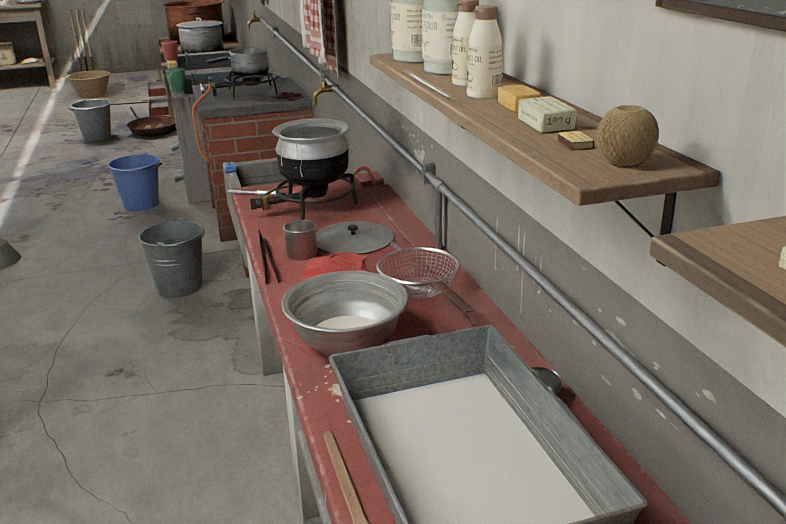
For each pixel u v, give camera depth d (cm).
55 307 351.9
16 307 352.9
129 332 329.5
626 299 131.8
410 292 188.5
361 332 160.0
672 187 102.3
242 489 239.2
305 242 214.0
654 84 115.4
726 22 98.9
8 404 283.6
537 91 148.4
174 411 277.1
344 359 148.3
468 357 156.6
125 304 352.8
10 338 327.4
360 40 282.0
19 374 301.8
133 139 603.8
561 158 110.2
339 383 146.7
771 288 72.6
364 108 291.1
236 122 391.2
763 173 96.5
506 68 164.7
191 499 235.8
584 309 146.8
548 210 155.3
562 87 142.5
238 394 285.7
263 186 273.8
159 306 350.2
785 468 100.3
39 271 387.4
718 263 77.8
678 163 106.8
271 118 395.6
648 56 115.8
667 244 82.3
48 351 317.0
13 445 261.8
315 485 187.1
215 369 301.5
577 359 152.6
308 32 318.6
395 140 249.7
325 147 231.8
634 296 129.2
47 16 797.0
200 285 365.2
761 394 102.7
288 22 432.5
